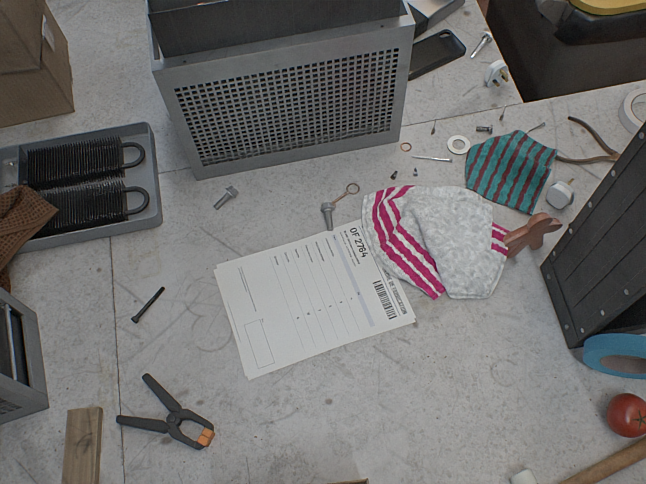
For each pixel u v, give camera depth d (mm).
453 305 1017
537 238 1009
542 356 974
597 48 1304
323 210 1091
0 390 832
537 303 1014
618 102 1198
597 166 1133
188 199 1125
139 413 951
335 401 951
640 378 938
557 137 1165
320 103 1018
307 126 1066
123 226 1070
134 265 1067
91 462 901
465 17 1313
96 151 1146
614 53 1334
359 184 1129
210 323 1014
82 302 1038
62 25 1335
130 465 916
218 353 991
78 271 1064
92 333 1012
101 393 966
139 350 997
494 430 924
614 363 939
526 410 936
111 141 1154
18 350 936
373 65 994
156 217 1071
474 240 1015
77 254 1079
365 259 1057
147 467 914
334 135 1106
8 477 913
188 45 872
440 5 1276
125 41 1308
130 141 1183
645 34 1266
